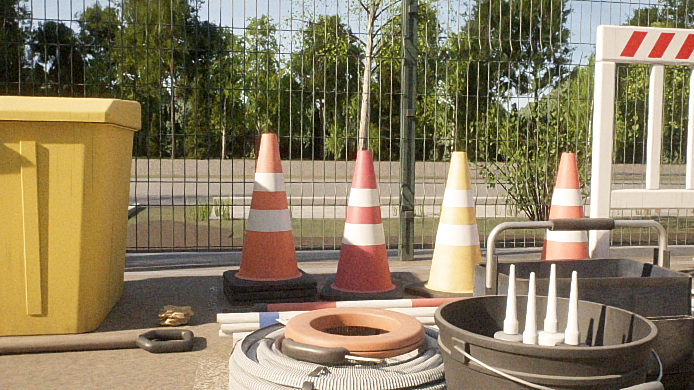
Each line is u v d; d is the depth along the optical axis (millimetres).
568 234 2350
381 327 1321
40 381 1376
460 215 2231
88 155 1682
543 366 805
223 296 2210
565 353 792
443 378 1101
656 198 2600
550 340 960
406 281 2509
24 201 1660
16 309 1695
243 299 2042
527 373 813
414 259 3039
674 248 3512
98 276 1758
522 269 1521
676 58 2578
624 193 2574
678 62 2583
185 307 1839
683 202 2622
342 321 1338
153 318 1907
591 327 1036
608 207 2563
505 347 815
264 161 2146
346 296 2150
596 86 2548
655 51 2560
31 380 1382
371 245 2206
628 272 1574
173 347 1575
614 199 2568
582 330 1046
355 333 1380
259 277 2106
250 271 2121
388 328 1307
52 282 1702
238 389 1124
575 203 2362
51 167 1667
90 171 1691
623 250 3414
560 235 2360
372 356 1128
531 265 1526
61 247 1695
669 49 2570
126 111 1934
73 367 1468
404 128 2946
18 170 1654
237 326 1542
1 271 1677
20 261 1682
